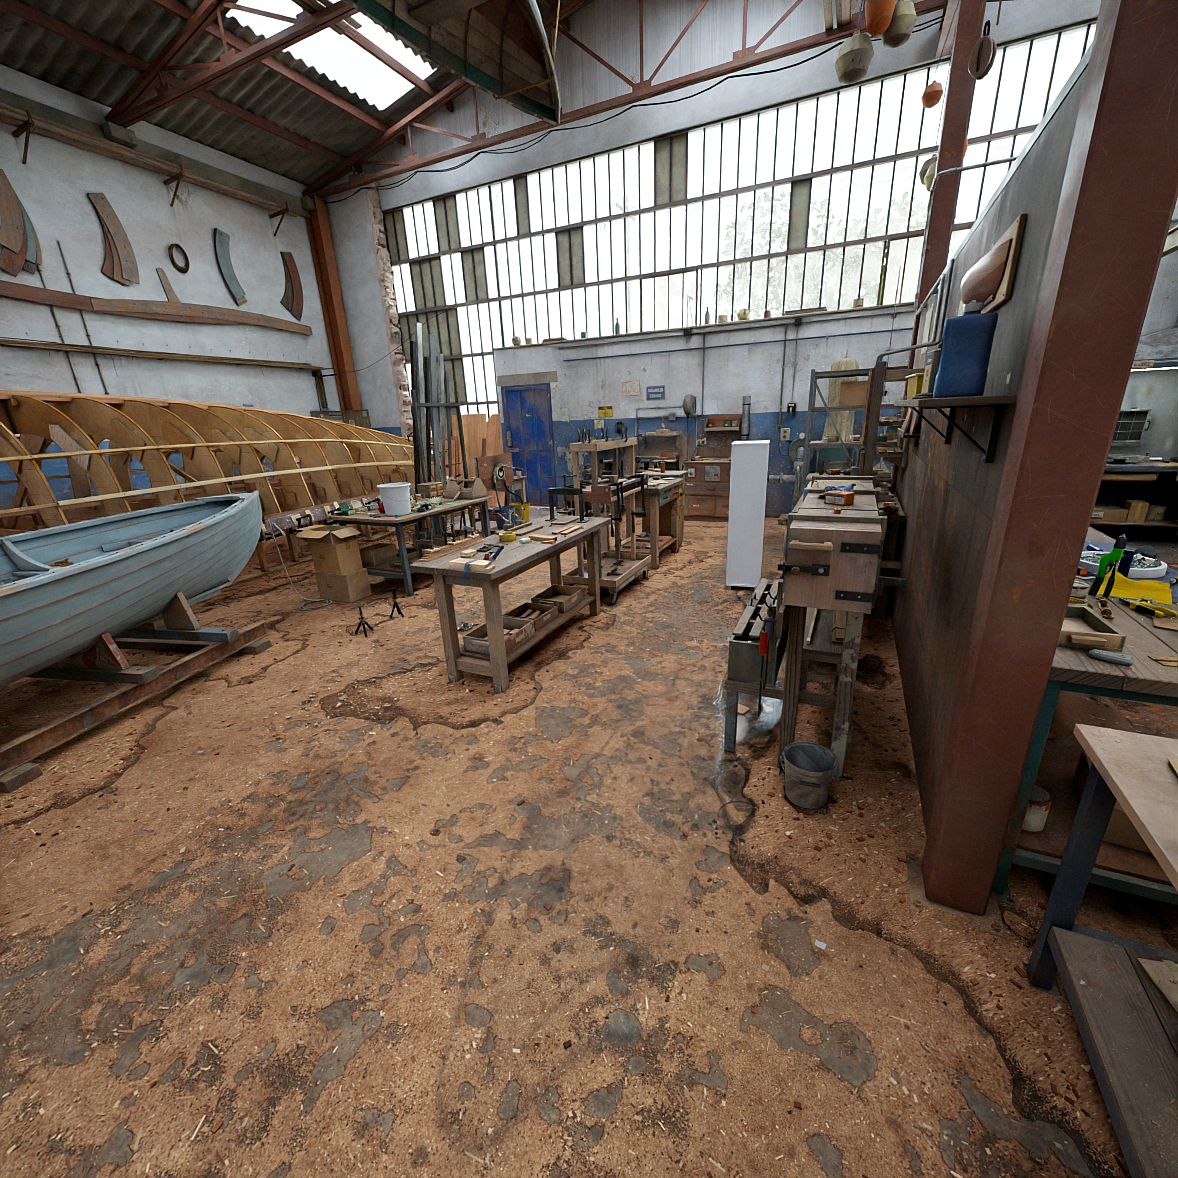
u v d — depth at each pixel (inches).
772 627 81.59
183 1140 48.57
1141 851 65.73
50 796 95.77
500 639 120.87
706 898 70.42
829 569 67.03
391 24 160.95
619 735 106.96
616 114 277.97
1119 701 111.31
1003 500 54.40
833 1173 44.72
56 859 81.60
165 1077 53.38
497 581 117.43
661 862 76.35
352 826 85.73
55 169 258.89
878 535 63.52
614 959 63.05
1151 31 39.04
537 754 102.04
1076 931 54.98
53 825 88.80
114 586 115.51
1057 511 50.08
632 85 268.47
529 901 71.09
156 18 236.98
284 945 66.48
